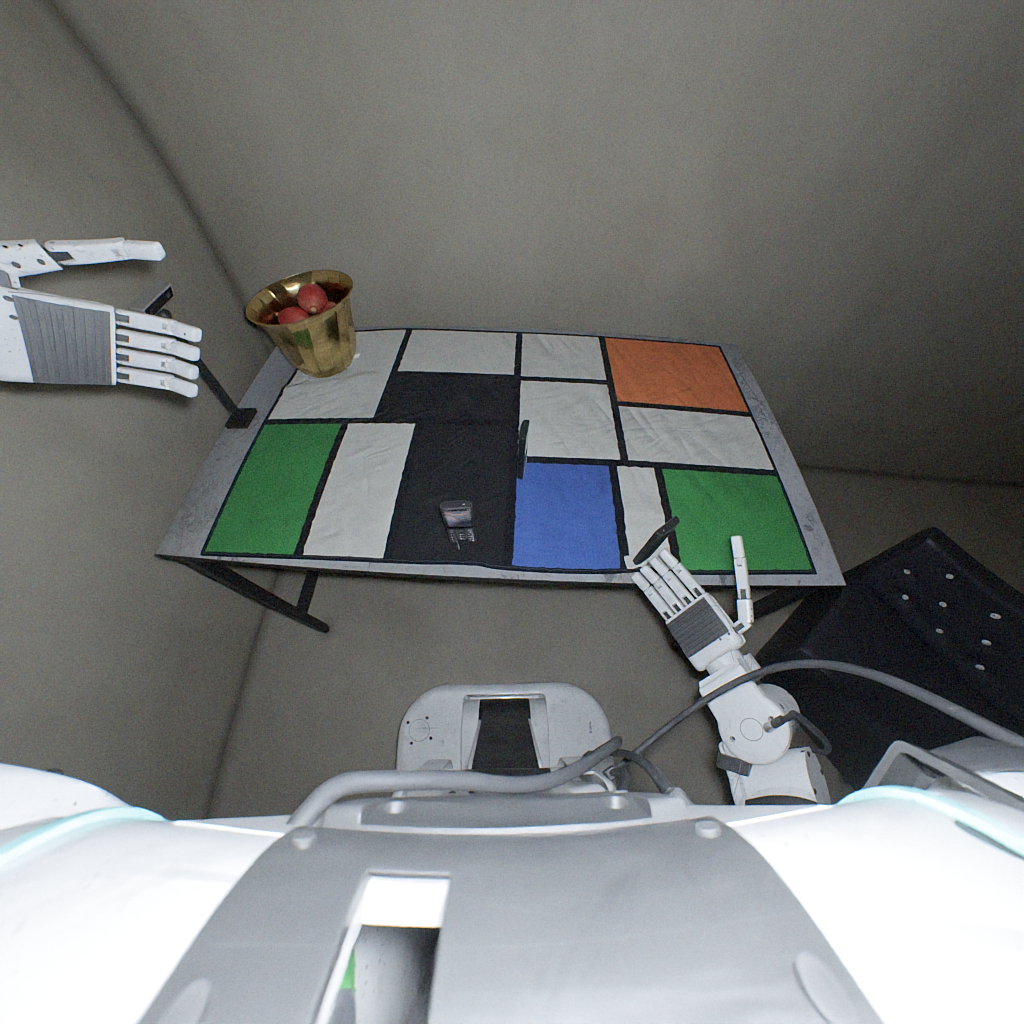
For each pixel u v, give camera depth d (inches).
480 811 3.87
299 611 42.88
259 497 27.26
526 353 36.67
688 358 36.93
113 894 2.29
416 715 32.52
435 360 35.98
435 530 25.85
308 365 32.09
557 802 4.05
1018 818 2.89
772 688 16.59
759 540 25.66
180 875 2.45
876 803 3.25
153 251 9.79
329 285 32.61
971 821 2.76
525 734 24.35
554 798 4.32
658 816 3.42
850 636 37.19
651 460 29.47
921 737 31.22
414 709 32.82
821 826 2.94
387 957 5.06
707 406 33.06
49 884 2.40
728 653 17.54
